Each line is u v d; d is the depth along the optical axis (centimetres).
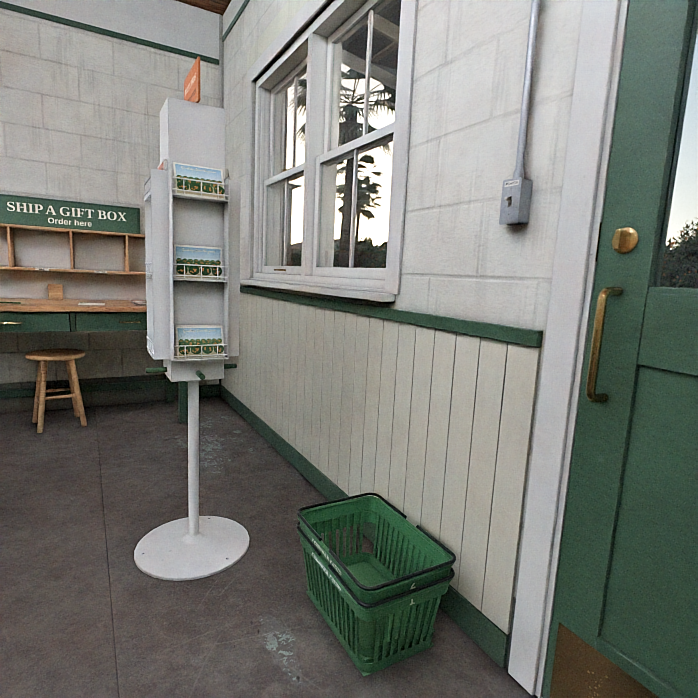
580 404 102.4
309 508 148.5
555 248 106.5
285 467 244.2
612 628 99.1
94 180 311.7
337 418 200.6
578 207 99.7
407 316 152.6
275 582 153.3
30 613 134.7
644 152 89.0
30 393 307.7
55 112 295.7
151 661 120.4
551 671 111.5
